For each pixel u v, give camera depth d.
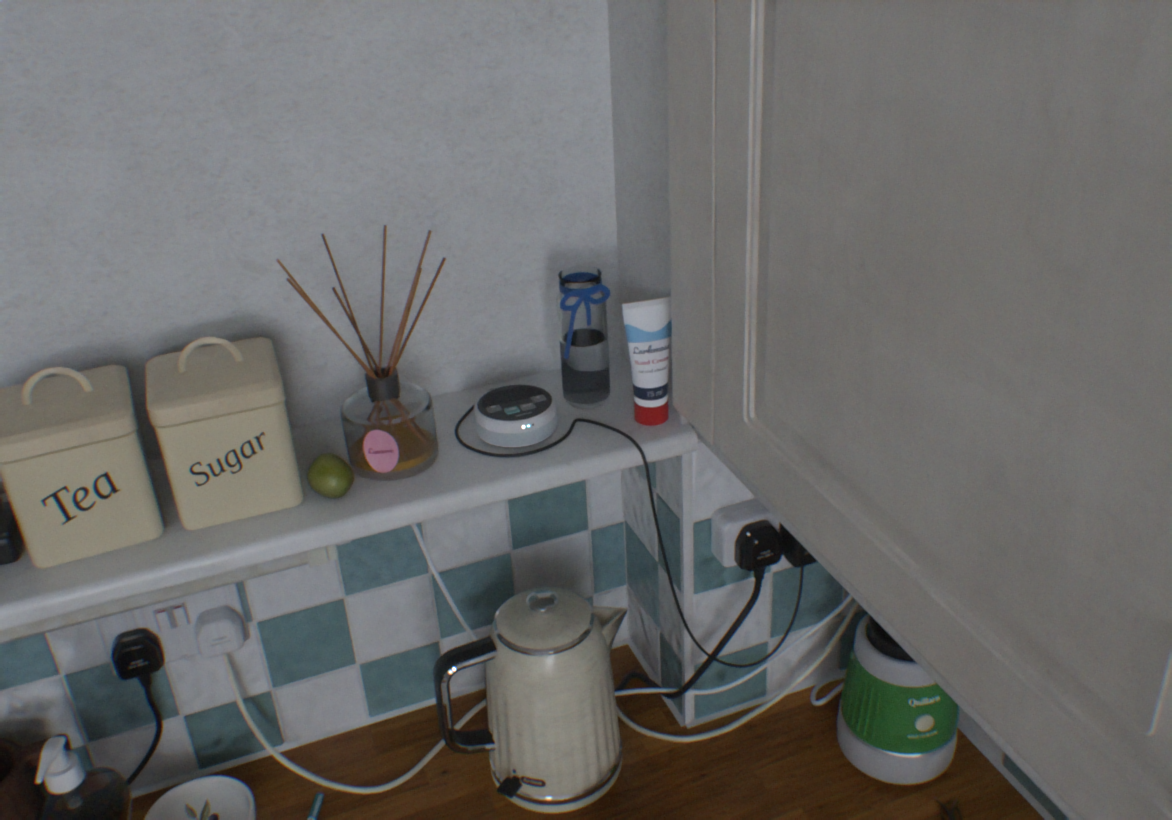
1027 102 0.572
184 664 1.249
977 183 0.622
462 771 1.305
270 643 1.279
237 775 1.316
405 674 1.373
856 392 0.791
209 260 1.070
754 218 0.882
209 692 1.277
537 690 1.163
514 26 1.082
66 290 1.033
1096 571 0.601
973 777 1.260
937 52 0.629
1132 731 0.606
